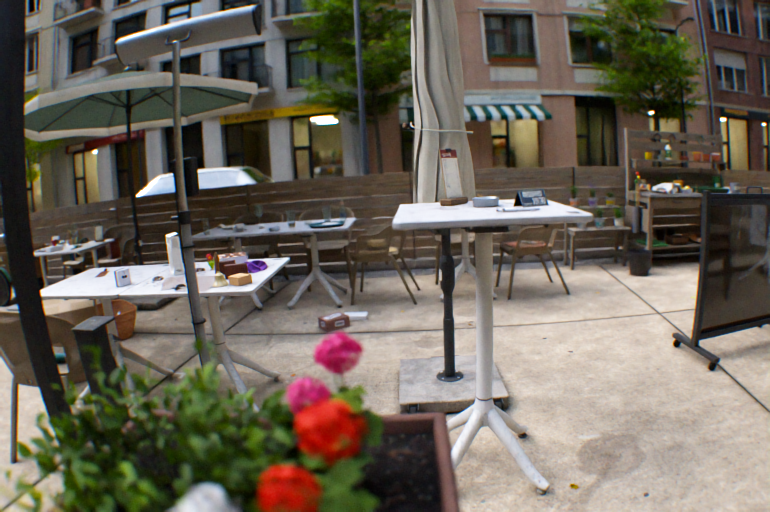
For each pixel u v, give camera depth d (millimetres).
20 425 1932
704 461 1526
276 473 503
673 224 5376
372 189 5370
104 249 5115
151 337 3517
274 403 794
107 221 5490
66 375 1737
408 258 5520
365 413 825
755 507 1187
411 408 2206
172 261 2379
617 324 3257
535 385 2481
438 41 2072
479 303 1645
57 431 746
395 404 2401
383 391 2556
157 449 773
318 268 4343
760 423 1659
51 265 5632
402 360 2769
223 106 5315
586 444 1857
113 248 4931
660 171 5248
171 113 5419
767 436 1551
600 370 2560
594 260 5375
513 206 1597
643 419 1965
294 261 5550
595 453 1777
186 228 1626
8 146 996
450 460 853
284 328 3685
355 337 3422
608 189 5313
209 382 832
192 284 1665
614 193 5321
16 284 1073
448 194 1747
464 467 1812
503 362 2823
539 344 3050
